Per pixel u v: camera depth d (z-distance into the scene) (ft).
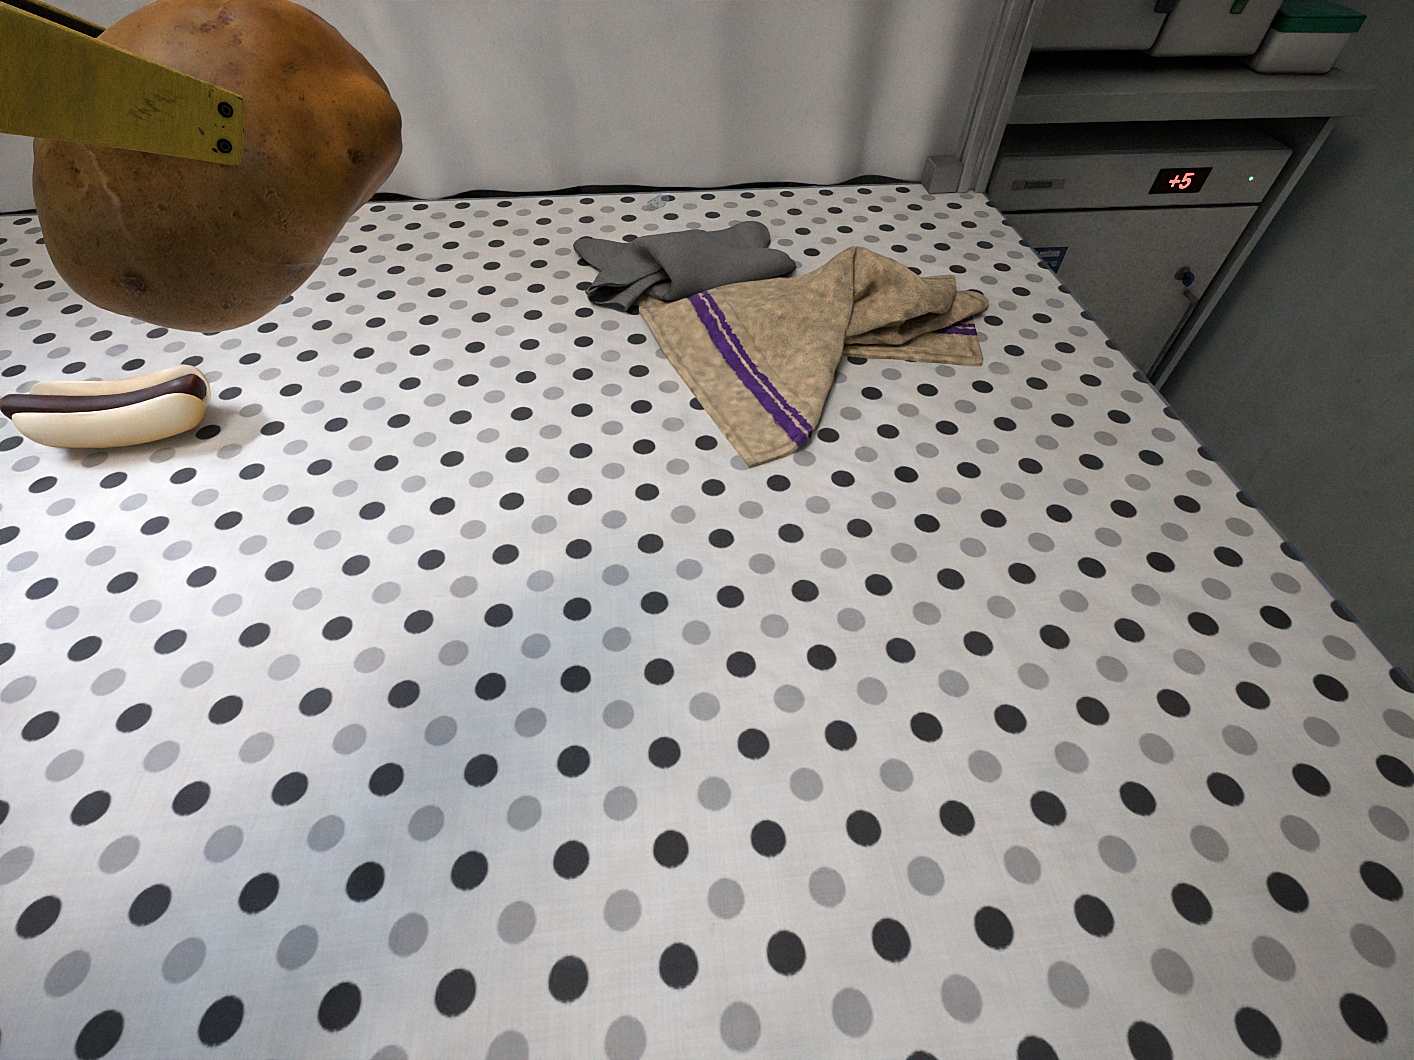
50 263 2.509
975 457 1.862
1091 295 4.117
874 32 2.642
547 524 1.687
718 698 1.382
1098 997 1.055
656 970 1.073
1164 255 3.951
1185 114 3.230
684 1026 1.026
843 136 2.888
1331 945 1.104
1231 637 1.489
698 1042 1.014
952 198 2.946
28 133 0.496
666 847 1.193
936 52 2.689
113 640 1.458
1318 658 1.456
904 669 1.429
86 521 1.680
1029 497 1.764
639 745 1.315
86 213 0.598
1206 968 1.081
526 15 2.480
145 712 1.351
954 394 2.045
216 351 2.155
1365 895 1.153
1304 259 3.980
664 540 1.657
